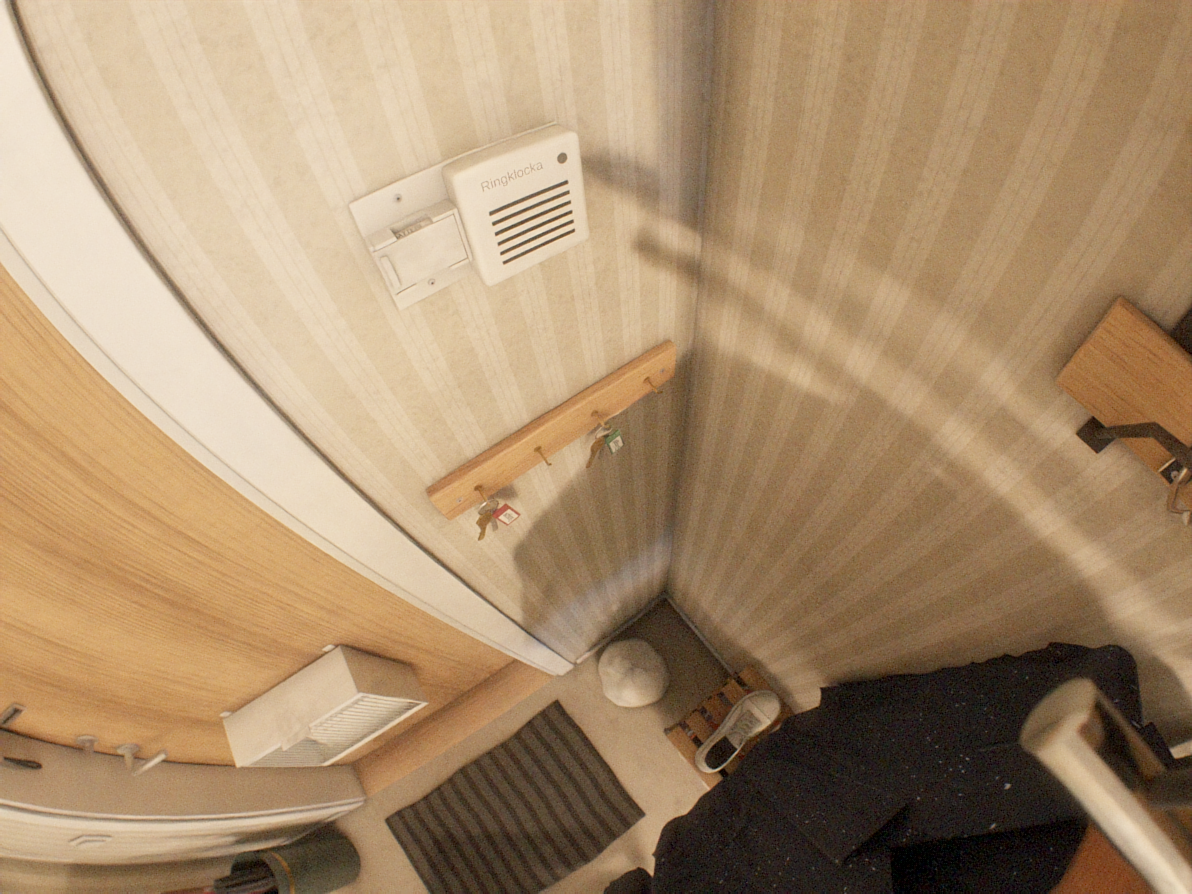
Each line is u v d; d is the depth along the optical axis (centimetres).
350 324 29.7
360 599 74.0
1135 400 18.0
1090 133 15.0
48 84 8.7
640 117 33.2
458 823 120.1
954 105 20.6
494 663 144.6
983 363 28.4
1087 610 27.2
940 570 42.1
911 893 21.0
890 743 37.0
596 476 69.0
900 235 29.1
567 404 51.5
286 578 58.6
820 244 35.8
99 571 35.1
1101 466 22.9
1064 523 27.1
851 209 31.4
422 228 26.5
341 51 18.3
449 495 46.9
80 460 28.7
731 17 28.7
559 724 140.7
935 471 37.2
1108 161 14.9
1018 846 16.5
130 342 18.6
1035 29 14.1
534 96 27.1
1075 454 24.5
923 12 18.4
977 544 36.2
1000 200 21.6
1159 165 12.6
